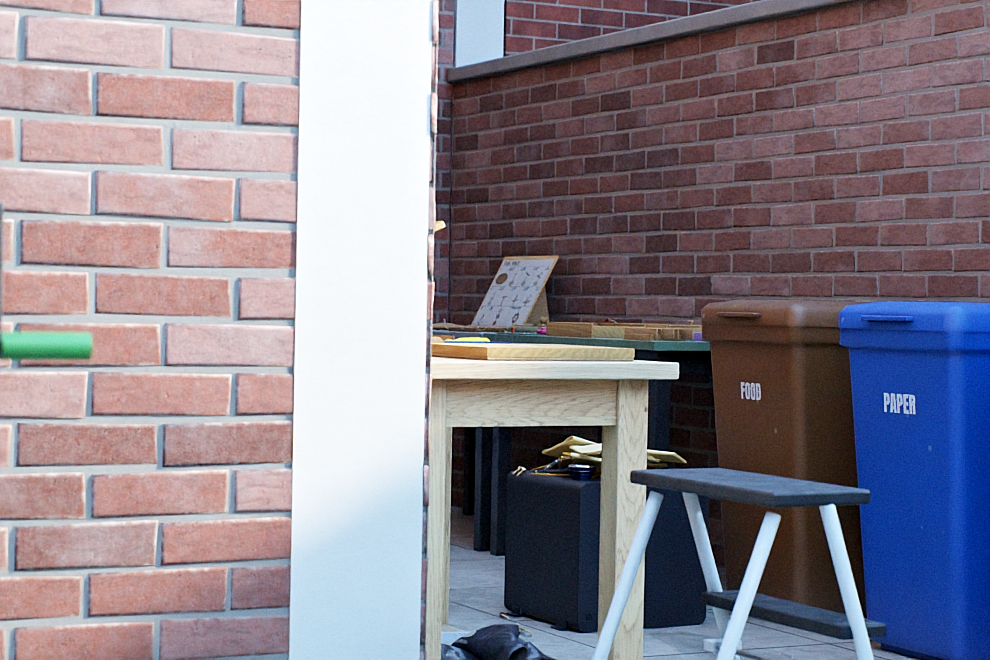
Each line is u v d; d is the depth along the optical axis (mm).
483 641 3791
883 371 5064
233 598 3132
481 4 8707
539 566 5519
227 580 3130
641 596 3697
